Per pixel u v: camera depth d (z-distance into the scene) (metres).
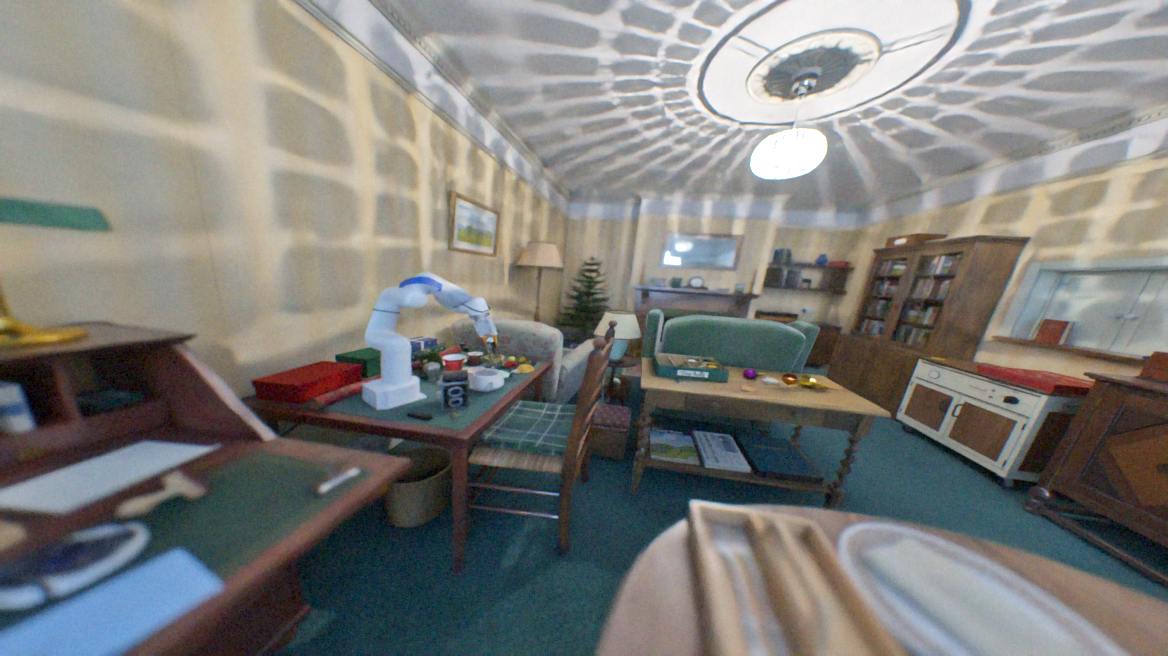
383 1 1.171
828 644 0.308
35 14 0.560
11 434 0.492
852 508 1.363
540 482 1.395
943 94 1.541
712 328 1.535
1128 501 1.153
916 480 1.605
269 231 0.952
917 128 1.866
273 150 0.931
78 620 0.308
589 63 1.490
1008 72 1.365
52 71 0.584
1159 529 1.075
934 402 1.946
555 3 1.172
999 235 2.146
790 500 1.388
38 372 0.525
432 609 0.851
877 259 2.863
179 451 0.568
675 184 3.254
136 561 0.371
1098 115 1.624
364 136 1.205
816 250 3.818
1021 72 1.360
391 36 1.252
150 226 0.725
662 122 1.998
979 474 1.701
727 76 1.516
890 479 1.598
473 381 1.060
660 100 1.756
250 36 0.844
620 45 1.361
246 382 0.954
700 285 3.625
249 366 0.955
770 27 1.214
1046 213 1.907
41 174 0.588
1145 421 1.140
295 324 1.065
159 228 0.739
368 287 1.325
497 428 1.093
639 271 3.865
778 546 0.485
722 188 3.282
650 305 3.881
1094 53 1.233
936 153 2.169
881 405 2.475
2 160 0.552
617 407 1.738
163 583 0.348
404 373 0.953
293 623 0.735
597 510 1.251
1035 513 1.396
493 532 1.113
